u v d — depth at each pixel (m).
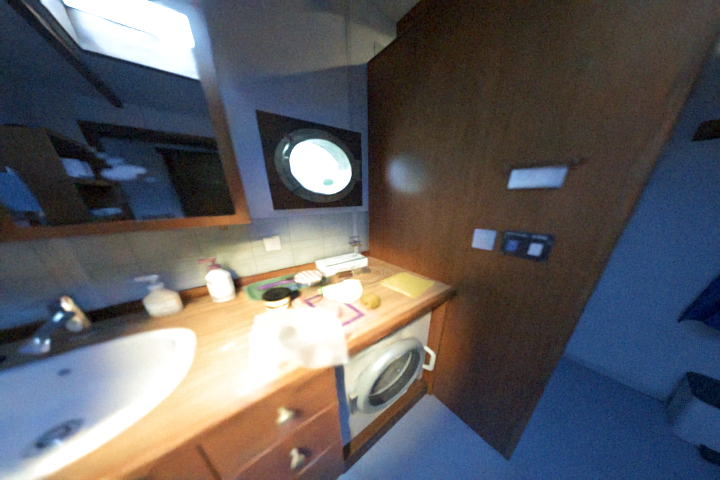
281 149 0.708
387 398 0.749
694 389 0.776
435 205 0.729
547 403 0.953
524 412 0.651
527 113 0.475
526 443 0.800
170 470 0.314
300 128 0.732
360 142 0.897
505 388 0.686
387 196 0.914
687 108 0.741
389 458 0.759
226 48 0.566
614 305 1.006
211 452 0.348
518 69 0.469
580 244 0.458
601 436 0.821
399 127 0.771
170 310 0.581
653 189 0.839
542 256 0.513
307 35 0.673
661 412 0.909
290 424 0.448
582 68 0.396
